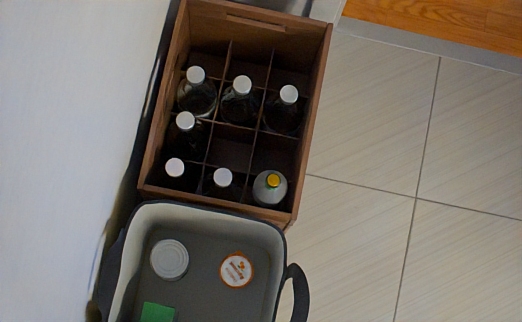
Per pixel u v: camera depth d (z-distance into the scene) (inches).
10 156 31.45
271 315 64.03
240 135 74.02
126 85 54.84
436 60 81.27
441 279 76.66
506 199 79.05
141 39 56.77
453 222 77.97
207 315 73.29
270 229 62.93
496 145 80.10
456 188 78.70
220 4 66.11
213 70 77.94
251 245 75.11
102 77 46.21
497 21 82.92
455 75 81.16
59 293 46.70
